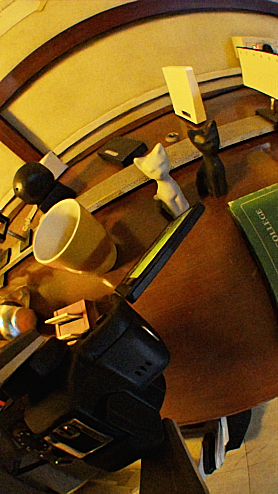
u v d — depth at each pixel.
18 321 0.236
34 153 0.449
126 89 0.369
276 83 0.131
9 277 0.414
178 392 0.162
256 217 0.188
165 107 0.408
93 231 0.200
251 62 0.137
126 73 0.321
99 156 0.425
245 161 0.235
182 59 0.289
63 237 0.254
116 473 0.536
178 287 0.215
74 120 0.420
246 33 0.154
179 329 0.195
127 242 0.275
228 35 0.183
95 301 0.260
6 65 0.181
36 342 0.058
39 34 0.140
